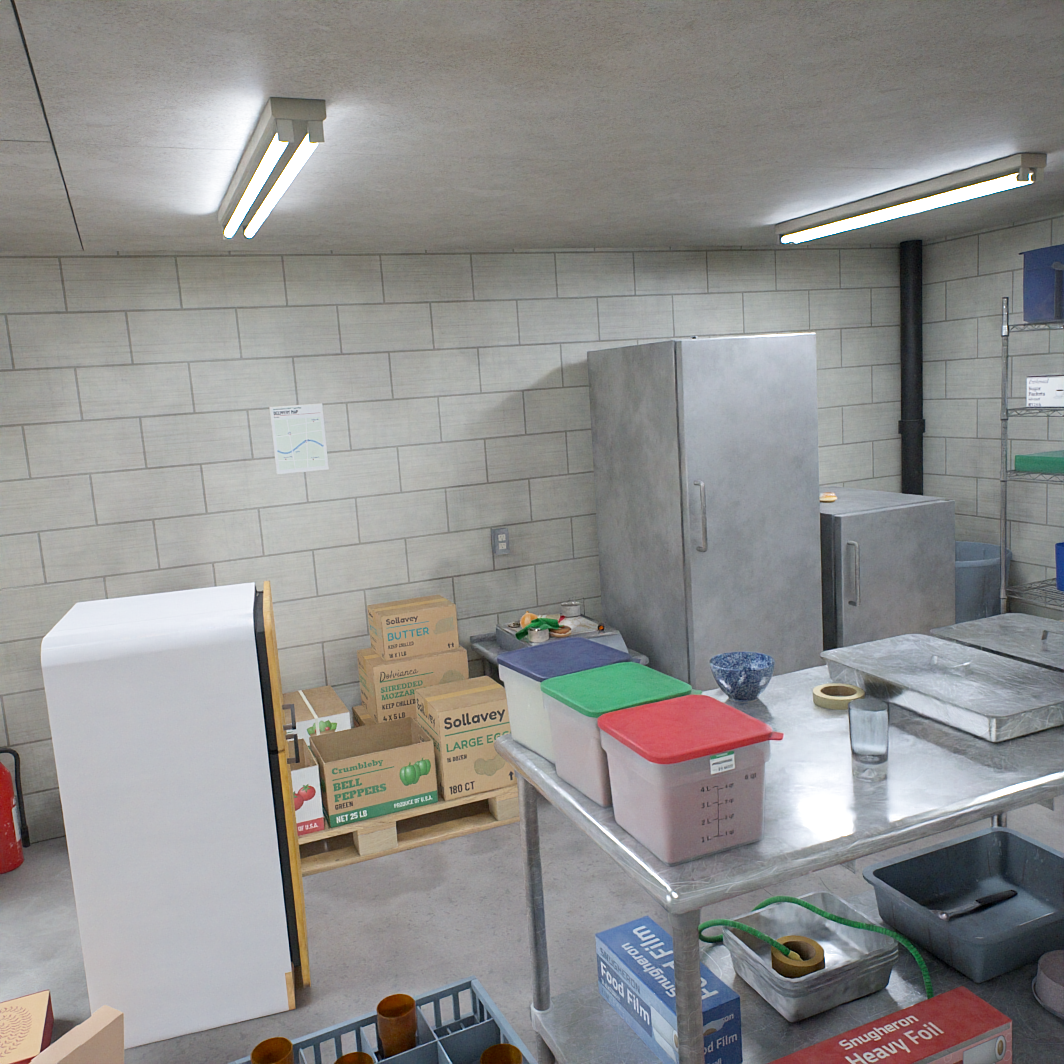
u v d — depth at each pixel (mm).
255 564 3949
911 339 5003
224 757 2471
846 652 2302
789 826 1590
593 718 1732
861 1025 2036
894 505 4146
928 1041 1805
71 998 2734
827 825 1585
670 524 3804
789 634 3928
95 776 2391
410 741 3757
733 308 4717
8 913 3226
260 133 2058
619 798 1611
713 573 3748
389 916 3036
